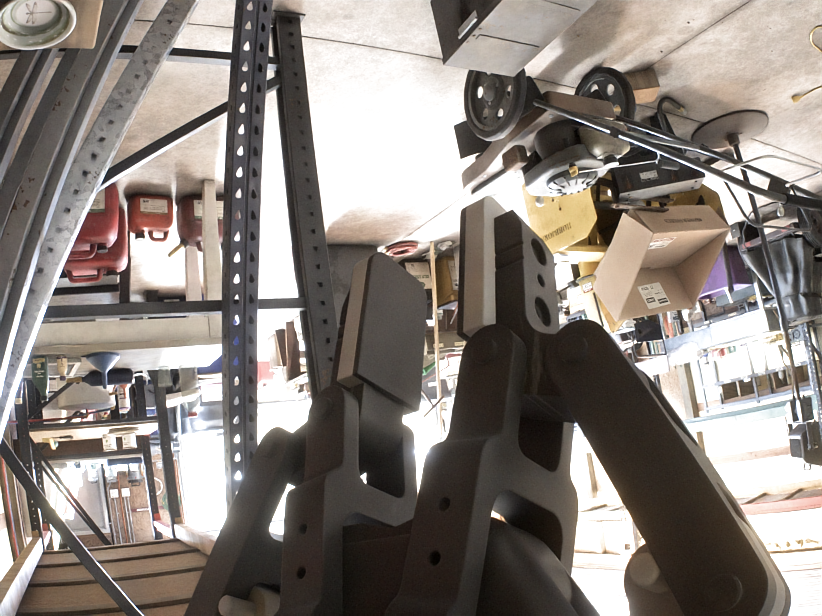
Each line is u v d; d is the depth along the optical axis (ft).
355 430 0.455
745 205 15.567
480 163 8.623
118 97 4.758
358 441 0.452
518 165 7.638
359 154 9.832
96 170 4.546
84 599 7.124
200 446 29.918
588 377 0.331
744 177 10.372
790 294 16.074
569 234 10.348
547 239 10.813
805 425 9.432
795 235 15.980
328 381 5.487
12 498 15.424
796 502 20.546
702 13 6.943
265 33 4.774
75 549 4.220
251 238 5.254
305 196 5.823
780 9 6.745
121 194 9.617
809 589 21.021
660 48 7.758
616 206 10.007
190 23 6.045
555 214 10.612
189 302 5.144
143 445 17.942
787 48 7.757
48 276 4.198
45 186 3.419
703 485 0.260
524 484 0.358
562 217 10.469
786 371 25.324
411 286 0.565
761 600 0.214
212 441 30.262
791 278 15.870
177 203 10.399
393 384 0.500
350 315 0.515
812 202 4.756
